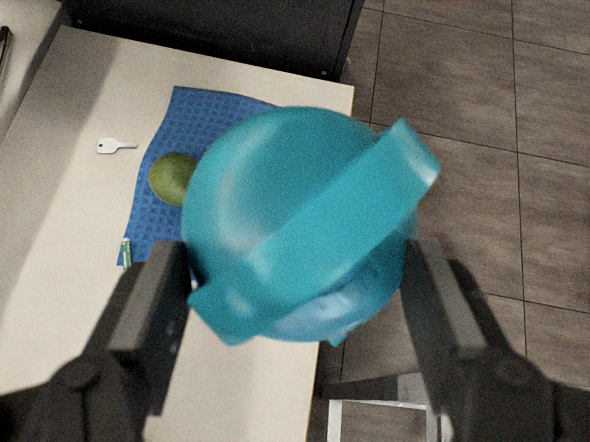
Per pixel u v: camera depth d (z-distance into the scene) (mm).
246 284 86
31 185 543
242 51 671
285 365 494
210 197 111
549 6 2093
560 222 1649
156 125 593
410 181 90
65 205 537
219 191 111
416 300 107
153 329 90
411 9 1989
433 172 95
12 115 631
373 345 1402
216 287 88
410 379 629
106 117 590
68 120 582
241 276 85
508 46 1966
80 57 622
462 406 82
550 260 1584
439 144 1725
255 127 114
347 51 647
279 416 474
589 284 1564
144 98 608
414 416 1334
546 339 1471
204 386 477
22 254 510
